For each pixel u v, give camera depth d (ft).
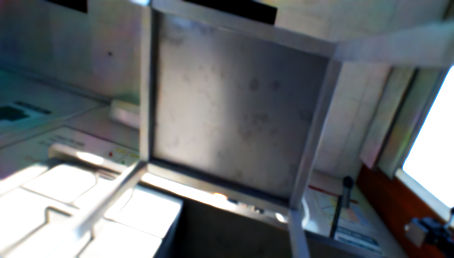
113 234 1.356
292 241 1.368
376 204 6.587
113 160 5.172
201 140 1.619
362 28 6.523
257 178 1.645
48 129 5.680
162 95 1.558
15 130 5.170
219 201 1.858
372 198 6.836
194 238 1.937
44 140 5.127
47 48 8.240
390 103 6.451
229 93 1.481
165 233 1.478
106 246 1.276
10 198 1.382
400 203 5.646
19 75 8.360
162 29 1.420
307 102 1.422
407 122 5.867
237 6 6.822
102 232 1.348
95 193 1.611
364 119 7.301
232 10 6.877
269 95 1.445
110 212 1.497
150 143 1.640
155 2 1.297
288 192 1.642
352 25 6.538
